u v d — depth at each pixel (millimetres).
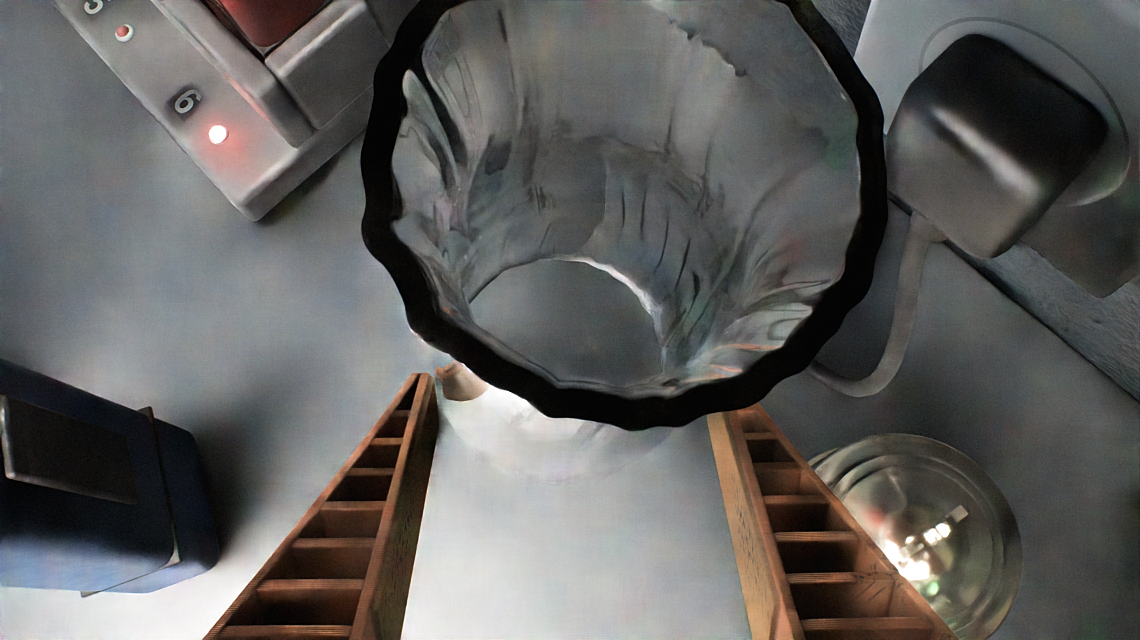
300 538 154
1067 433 328
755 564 154
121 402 373
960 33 191
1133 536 314
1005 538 274
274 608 146
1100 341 326
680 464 340
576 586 331
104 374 378
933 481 274
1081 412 329
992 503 278
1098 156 185
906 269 249
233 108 383
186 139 381
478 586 335
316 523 161
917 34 202
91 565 278
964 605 263
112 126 416
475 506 344
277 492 354
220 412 367
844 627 135
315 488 353
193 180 402
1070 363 335
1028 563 316
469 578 336
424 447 188
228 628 137
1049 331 340
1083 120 173
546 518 339
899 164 199
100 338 383
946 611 263
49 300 392
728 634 320
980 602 266
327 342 371
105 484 278
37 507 247
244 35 342
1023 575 315
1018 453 327
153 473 316
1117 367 329
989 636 269
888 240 358
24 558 248
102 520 275
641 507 337
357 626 136
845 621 136
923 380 339
